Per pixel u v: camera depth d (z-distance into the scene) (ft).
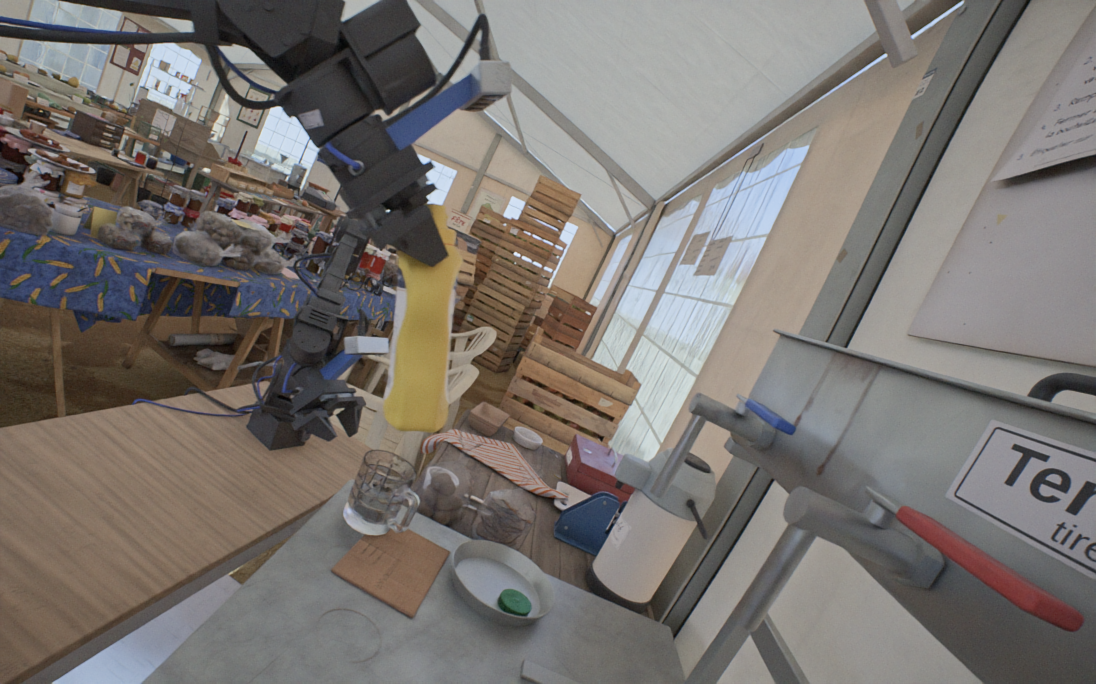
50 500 2.067
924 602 0.806
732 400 4.479
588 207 28.538
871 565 0.948
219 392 3.674
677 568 3.508
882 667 1.848
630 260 15.935
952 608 0.758
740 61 6.352
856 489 1.092
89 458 2.404
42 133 8.565
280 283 7.021
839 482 1.160
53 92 14.052
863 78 4.535
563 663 2.209
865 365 1.265
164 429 2.933
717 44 6.413
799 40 5.190
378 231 1.175
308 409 2.581
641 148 12.689
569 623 2.518
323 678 1.621
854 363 1.316
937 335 2.272
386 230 1.181
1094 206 1.804
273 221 8.607
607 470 4.856
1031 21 2.659
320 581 2.051
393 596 2.148
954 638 0.735
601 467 4.865
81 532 1.997
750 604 0.868
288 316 7.264
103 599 1.781
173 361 7.425
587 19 8.643
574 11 8.764
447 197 29.502
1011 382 1.876
